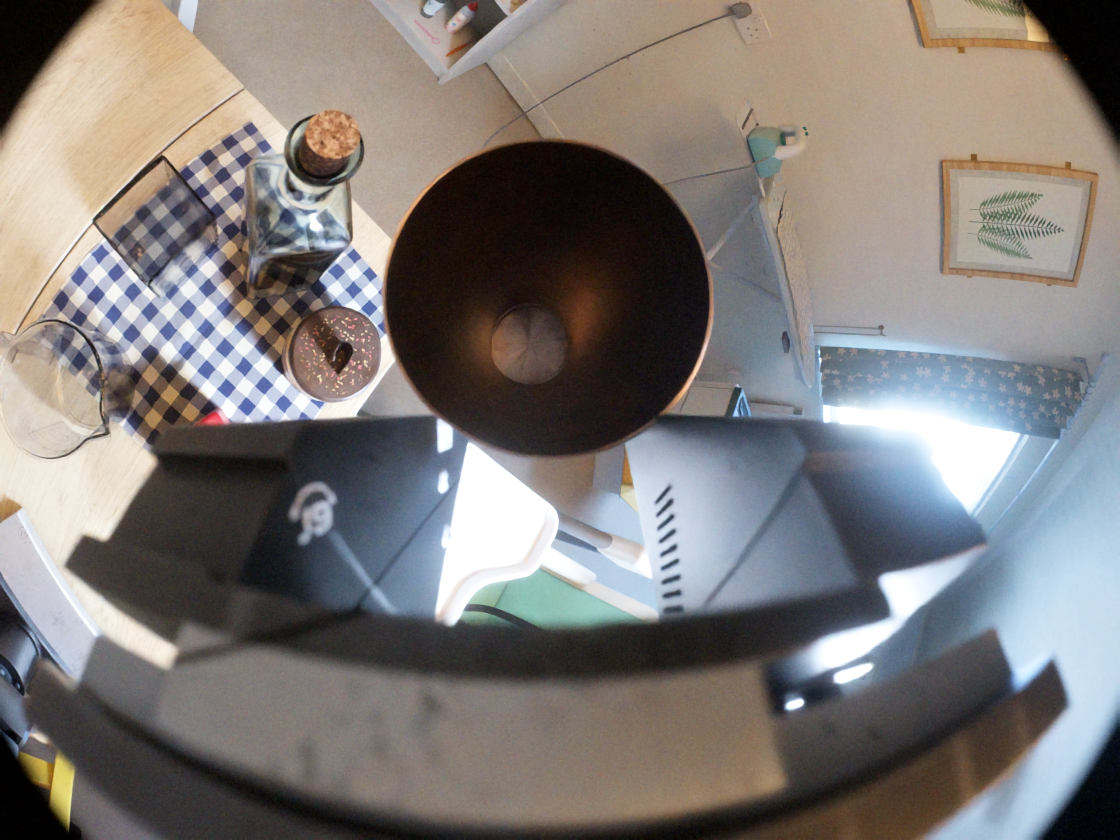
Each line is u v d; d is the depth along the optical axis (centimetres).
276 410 32.5
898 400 137.8
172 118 18.0
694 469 6.8
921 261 96.0
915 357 120.0
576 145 8.4
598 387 15.8
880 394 144.5
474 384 15.5
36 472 14.5
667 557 8.2
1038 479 115.1
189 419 26.2
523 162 9.2
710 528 6.0
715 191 125.6
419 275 10.6
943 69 42.6
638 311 14.0
